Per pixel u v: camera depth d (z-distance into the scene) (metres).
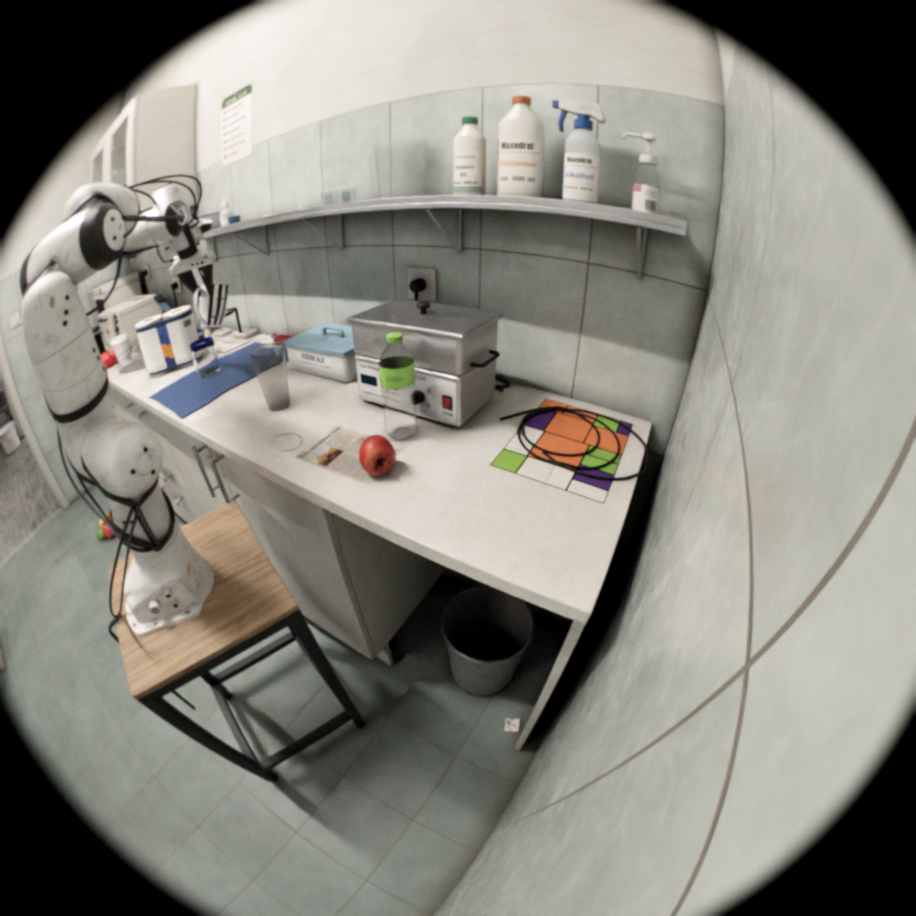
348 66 0.650
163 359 1.103
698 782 0.087
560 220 0.715
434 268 0.920
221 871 0.607
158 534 0.557
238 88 0.784
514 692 1.212
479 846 0.800
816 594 0.075
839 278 0.086
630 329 0.774
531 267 0.807
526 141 0.565
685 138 0.488
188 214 0.671
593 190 0.577
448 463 0.725
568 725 0.580
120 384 1.113
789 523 0.108
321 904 0.600
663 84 0.433
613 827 0.129
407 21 0.517
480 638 1.342
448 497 0.654
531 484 0.680
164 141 0.873
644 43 0.382
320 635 1.368
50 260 0.284
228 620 0.632
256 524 1.022
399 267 0.963
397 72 0.629
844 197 0.069
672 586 0.284
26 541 1.533
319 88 0.718
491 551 0.564
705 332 0.558
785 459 0.128
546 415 0.864
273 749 1.001
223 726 1.032
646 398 0.838
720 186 0.511
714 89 0.385
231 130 0.904
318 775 0.953
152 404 0.956
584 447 0.769
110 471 0.412
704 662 0.143
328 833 0.803
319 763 0.986
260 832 0.763
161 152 0.893
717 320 0.430
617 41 0.405
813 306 0.113
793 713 0.061
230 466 0.912
